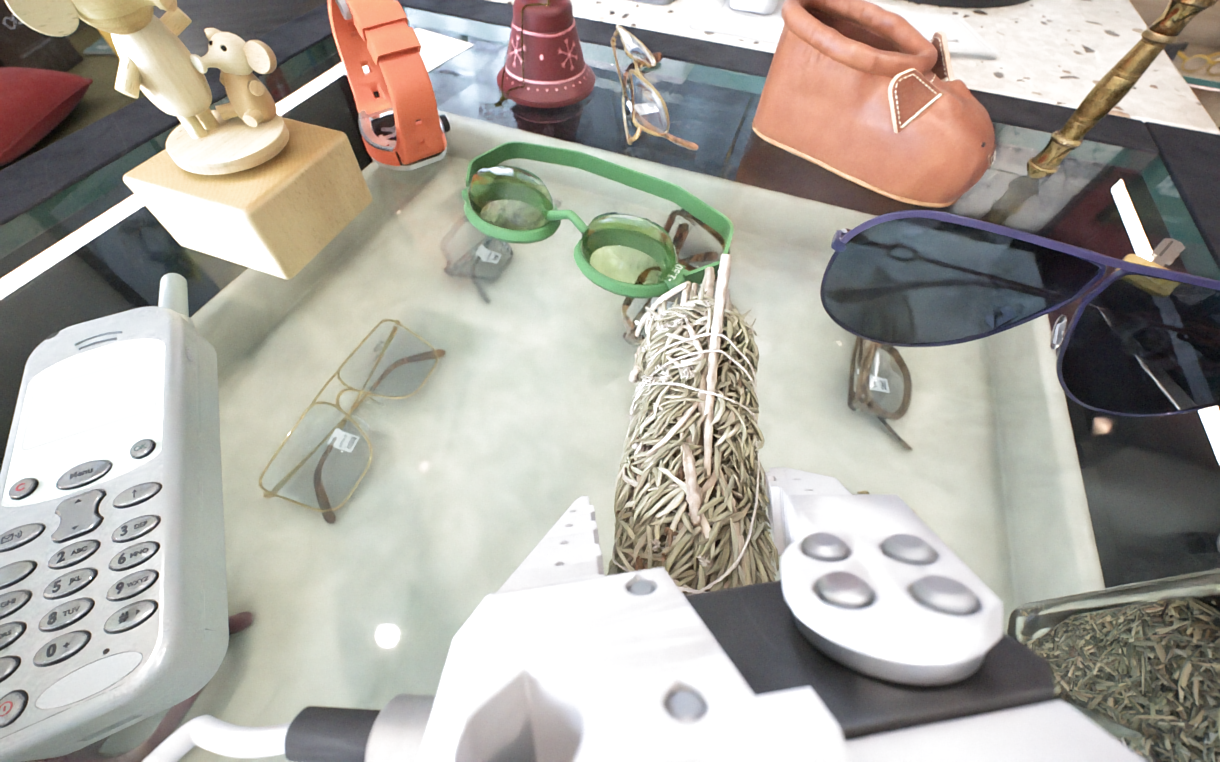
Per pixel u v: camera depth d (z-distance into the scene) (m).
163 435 0.138
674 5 0.394
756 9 0.360
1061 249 0.138
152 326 0.161
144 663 0.106
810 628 0.055
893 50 0.246
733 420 0.128
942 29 0.364
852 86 0.229
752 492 0.125
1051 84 0.326
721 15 0.359
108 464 0.132
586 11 0.383
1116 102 0.224
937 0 0.400
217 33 0.174
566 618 0.060
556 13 0.268
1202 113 0.306
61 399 0.144
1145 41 0.207
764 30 0.350
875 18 0.242
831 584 0.053
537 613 0.062
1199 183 0.261
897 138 0.230
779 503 0.117
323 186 0.207
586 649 0.054
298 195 0.196
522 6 0.268
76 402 0.144
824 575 0.055
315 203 0.206
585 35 0.356
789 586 0.057
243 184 0.187
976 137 0.222
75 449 0.135
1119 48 0.362
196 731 0.070
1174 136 0.289
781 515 0.117
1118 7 0.411
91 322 0.162
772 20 0.355
